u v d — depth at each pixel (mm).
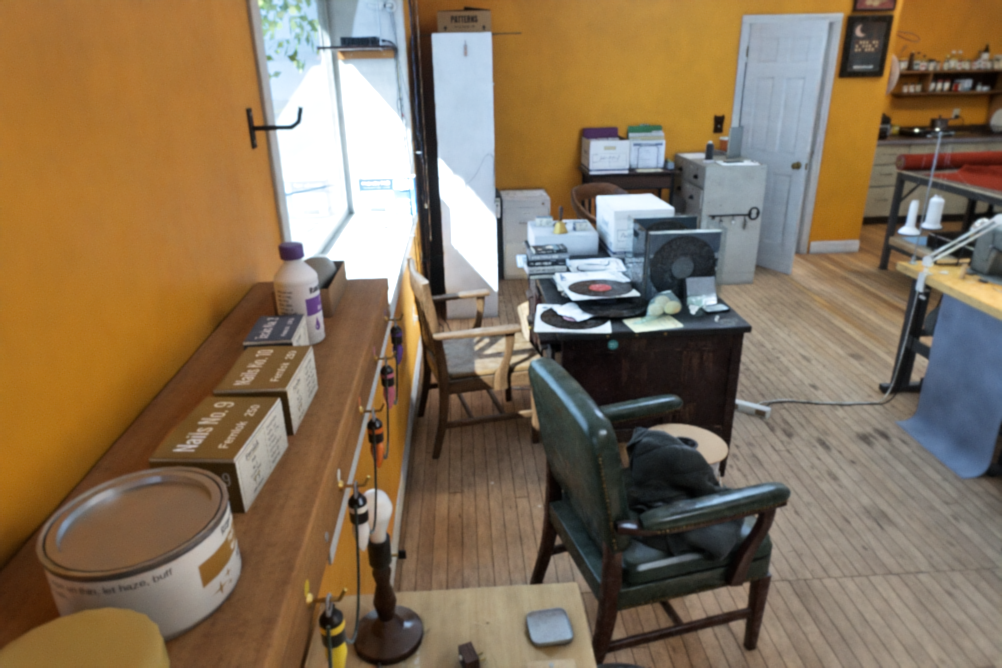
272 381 606
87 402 572
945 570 2507
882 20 5671
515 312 5128
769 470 3128
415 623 1212
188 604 397
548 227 3934
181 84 793
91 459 574
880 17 5662
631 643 2035
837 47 5735
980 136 7168
